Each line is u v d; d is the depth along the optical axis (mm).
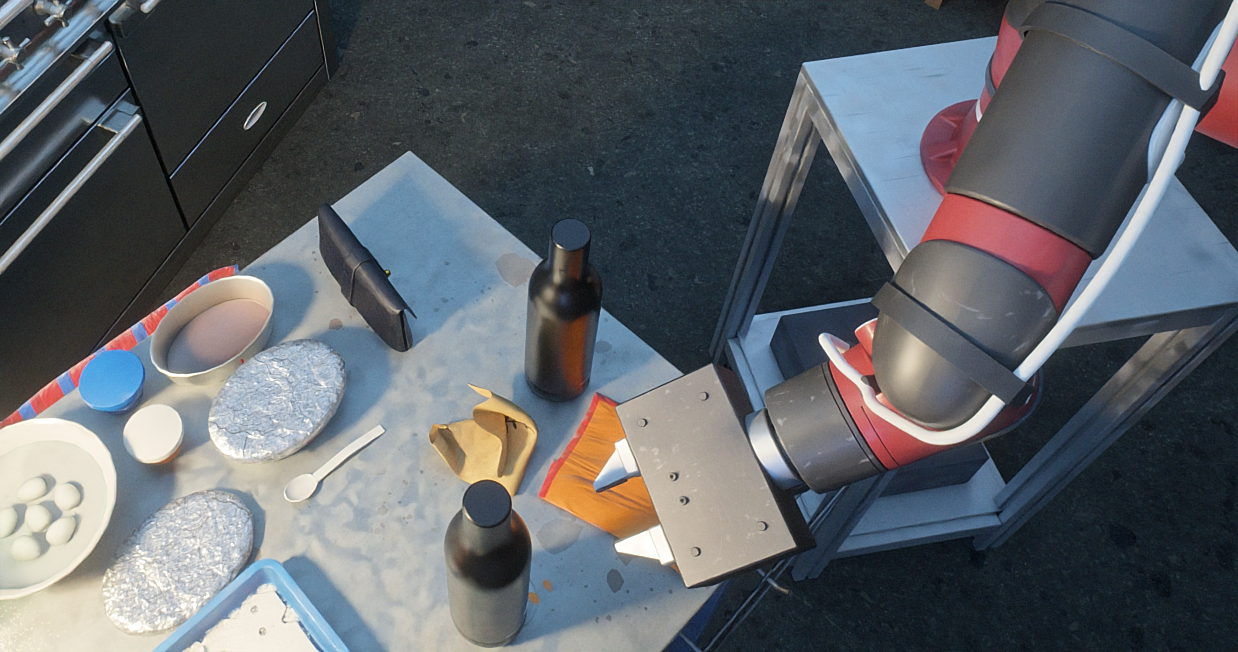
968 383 569
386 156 2347
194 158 2072
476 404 1078
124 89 1803
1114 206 554
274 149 2379
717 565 720
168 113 1937
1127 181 553
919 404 584
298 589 934
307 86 2420
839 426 698
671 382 780
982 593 1665
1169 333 1199
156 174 1967
